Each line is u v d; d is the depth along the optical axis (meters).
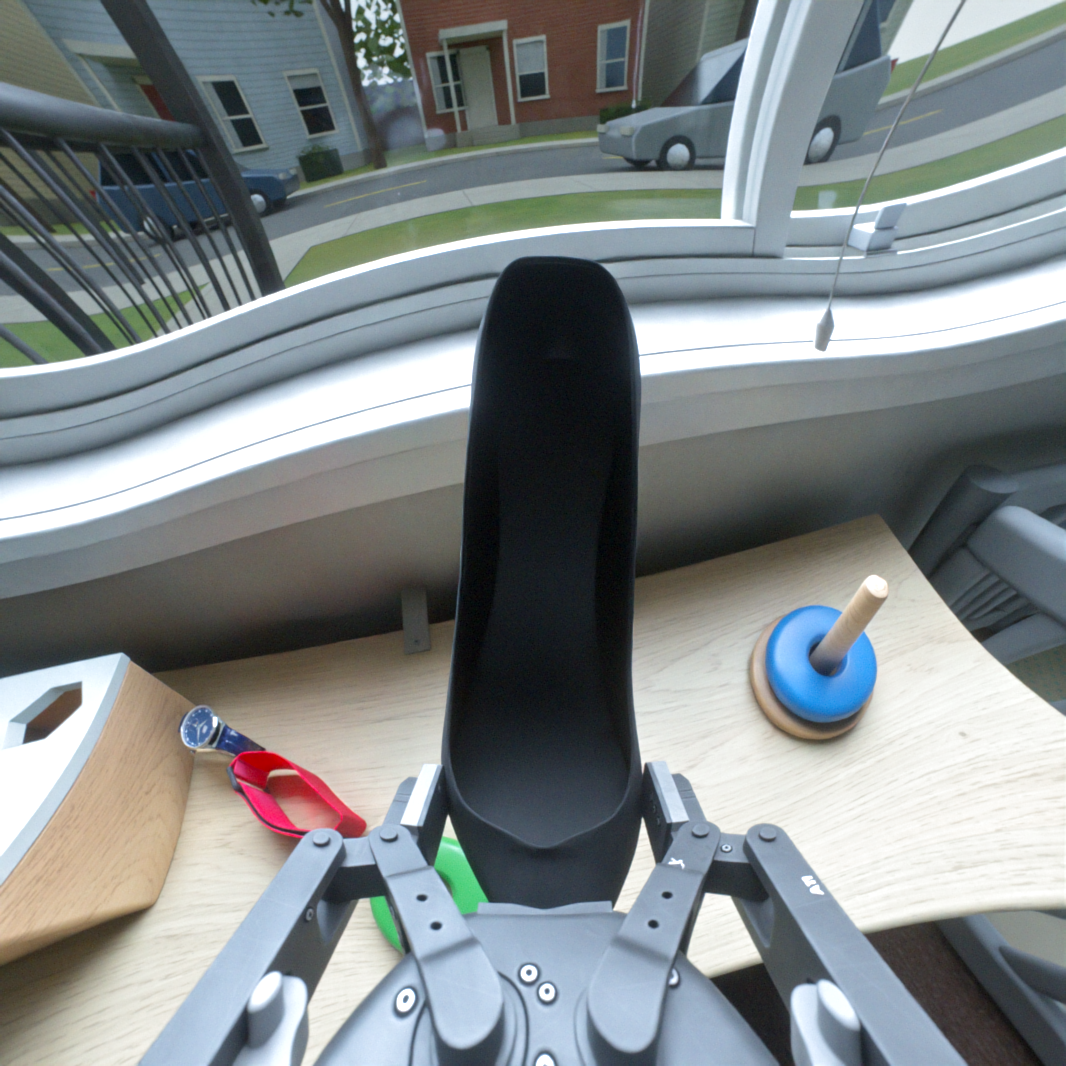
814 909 0.081
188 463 0.322
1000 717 0.314
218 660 0.516
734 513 0.495
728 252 0.376
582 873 0.129
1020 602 0.833
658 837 0.127
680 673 0.392
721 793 0.320
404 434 0.315
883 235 0.371
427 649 0.431
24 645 0.427
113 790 0.280
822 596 0.418
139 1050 0.252
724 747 0.344
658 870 0.094
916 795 0.287
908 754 0.306
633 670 0.399
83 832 0.260
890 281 0.405
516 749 0.184
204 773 0.358
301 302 0.344
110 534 0.309
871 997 0.068
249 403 0.366
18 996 0.278
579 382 0.186
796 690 0.328
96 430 0.361
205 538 0.361
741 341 0.343
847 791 0.298
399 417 0.313
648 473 0.428
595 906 0.091
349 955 0.264
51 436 0.356
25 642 0.423
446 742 0.155
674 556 0.530
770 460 0.445
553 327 0.179
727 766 0.333
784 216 0.351
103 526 0.302
